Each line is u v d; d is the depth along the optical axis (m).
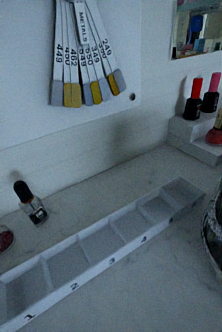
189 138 0.349
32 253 0.226
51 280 0.197
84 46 0.189
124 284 0.187
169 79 0.325
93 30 0.184
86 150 0.307
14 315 0.169
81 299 0.180
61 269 0.206
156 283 0.184
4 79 0.182
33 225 0.262
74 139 0.283
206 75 0.373
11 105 0.197
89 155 0.316
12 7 0.159
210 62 0.360
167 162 0.353
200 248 0.209
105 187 0.313
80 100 0.217
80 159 0.310
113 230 0.231
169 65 0.308
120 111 0.281
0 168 0.244
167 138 0.406
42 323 0.167
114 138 0.327
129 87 0.267
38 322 0.168
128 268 0.199
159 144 0.407
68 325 0.164
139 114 0.329
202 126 0.347
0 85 0.183
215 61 0.366
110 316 0.166
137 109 0.321
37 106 0.212
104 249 0.221
